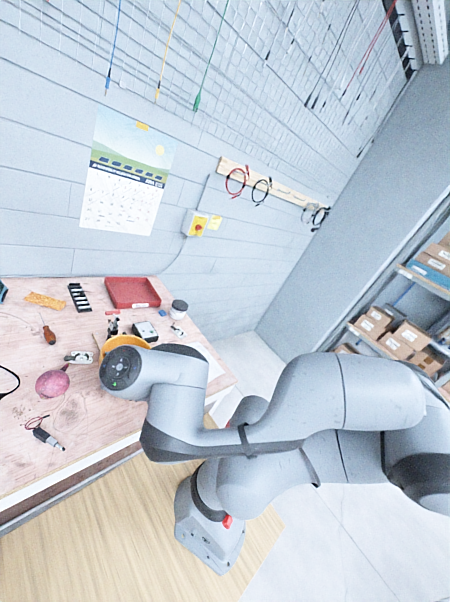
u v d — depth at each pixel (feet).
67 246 3.163
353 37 3.803
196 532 2.028
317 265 7.101
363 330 6.869
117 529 1.952
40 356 2.312
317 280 7.126
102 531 1.910
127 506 2.088
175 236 4.114
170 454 1.156
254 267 6.245
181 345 1.444
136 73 2.491
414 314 11.431
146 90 2.652
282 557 3.871
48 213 2.812
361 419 1.059
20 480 1.589
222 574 1.965
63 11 1.988
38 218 2.783
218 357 3.280
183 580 1.872
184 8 2.430
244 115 3.514
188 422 1.234
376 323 6.647
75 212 2.974
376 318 6.657
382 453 1.253
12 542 1.696
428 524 5.372
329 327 6.956
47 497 2.863
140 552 1.901
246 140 3.790
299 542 4.128
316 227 6.363
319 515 4.610
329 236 6.814
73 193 2.838
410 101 5.413
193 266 4.845
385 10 3.853
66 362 2.367
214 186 3.964
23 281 2.989
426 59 5.058
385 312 6.769
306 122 4.297
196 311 5.895
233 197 4.025
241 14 2.744
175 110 2.917
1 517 2.606
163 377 1.269
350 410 1.060
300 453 1.493
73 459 1.785
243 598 3.336
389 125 5.706
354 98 4.434
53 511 1.892
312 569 3.900
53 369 2.261
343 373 1.109
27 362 2.218
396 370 1.100
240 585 1.974
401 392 1.038
